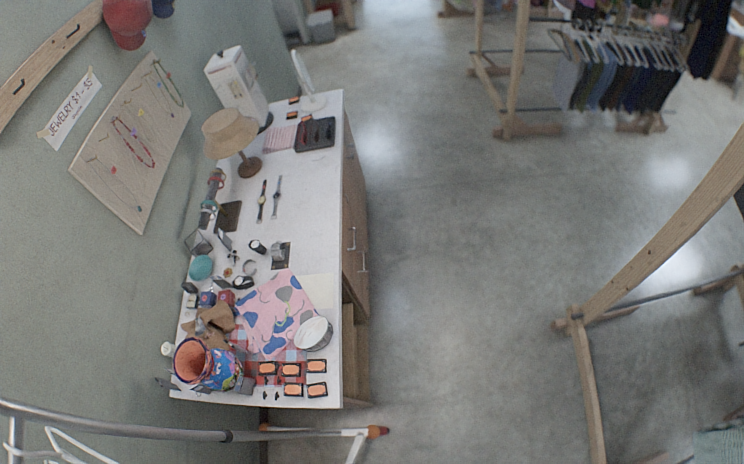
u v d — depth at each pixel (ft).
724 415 3.553
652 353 4.739
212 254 4.080
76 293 2.189
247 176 4.635
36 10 1.423
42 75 1.679
